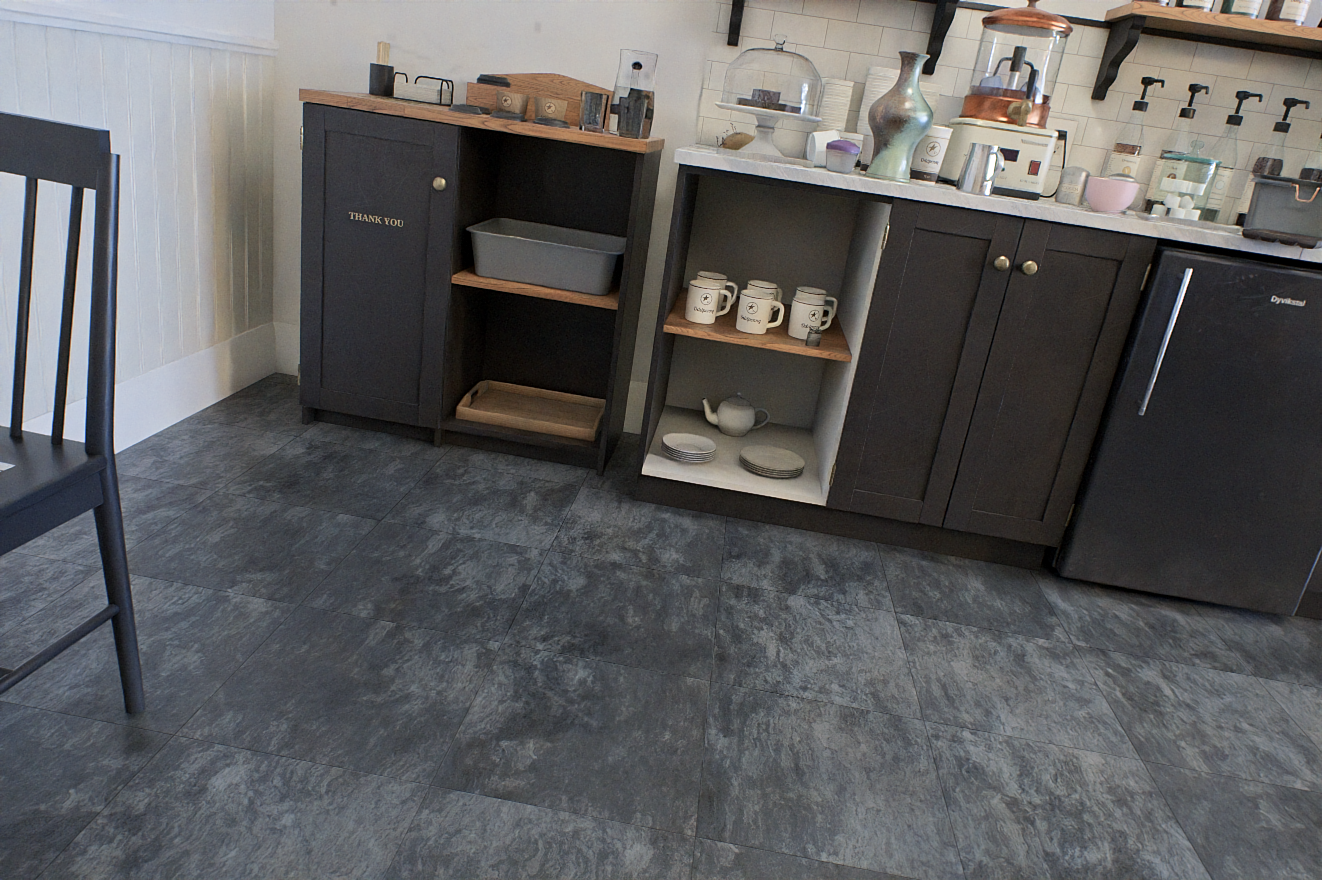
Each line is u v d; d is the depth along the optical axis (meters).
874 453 2.319
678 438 2.555
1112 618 2.241
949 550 2.448
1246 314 2.074
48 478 1.170
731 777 1.505
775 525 2.477
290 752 1.415
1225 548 2.255
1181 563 2.279
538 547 2.165
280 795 1.330
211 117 2.499
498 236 2.458
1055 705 1.843
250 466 2.356
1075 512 2.297
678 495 2.480
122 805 1.272
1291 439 2.153
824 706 1.728
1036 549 2.422
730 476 2.443
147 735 1.405
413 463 2.522
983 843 1.443
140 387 2.373
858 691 1.791
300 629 1.721
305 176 2.420
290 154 2.847
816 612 2.061
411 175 2.398
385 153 2.386
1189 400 2.149
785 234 2.743
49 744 1.359
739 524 2.450
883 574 2.290
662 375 2.582
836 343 2.377
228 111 2.573
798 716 1.687
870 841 1.413
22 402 1.267
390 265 2.481
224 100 2.545
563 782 1.439
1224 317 2.081
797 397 2.900
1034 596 2.294
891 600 2.166
